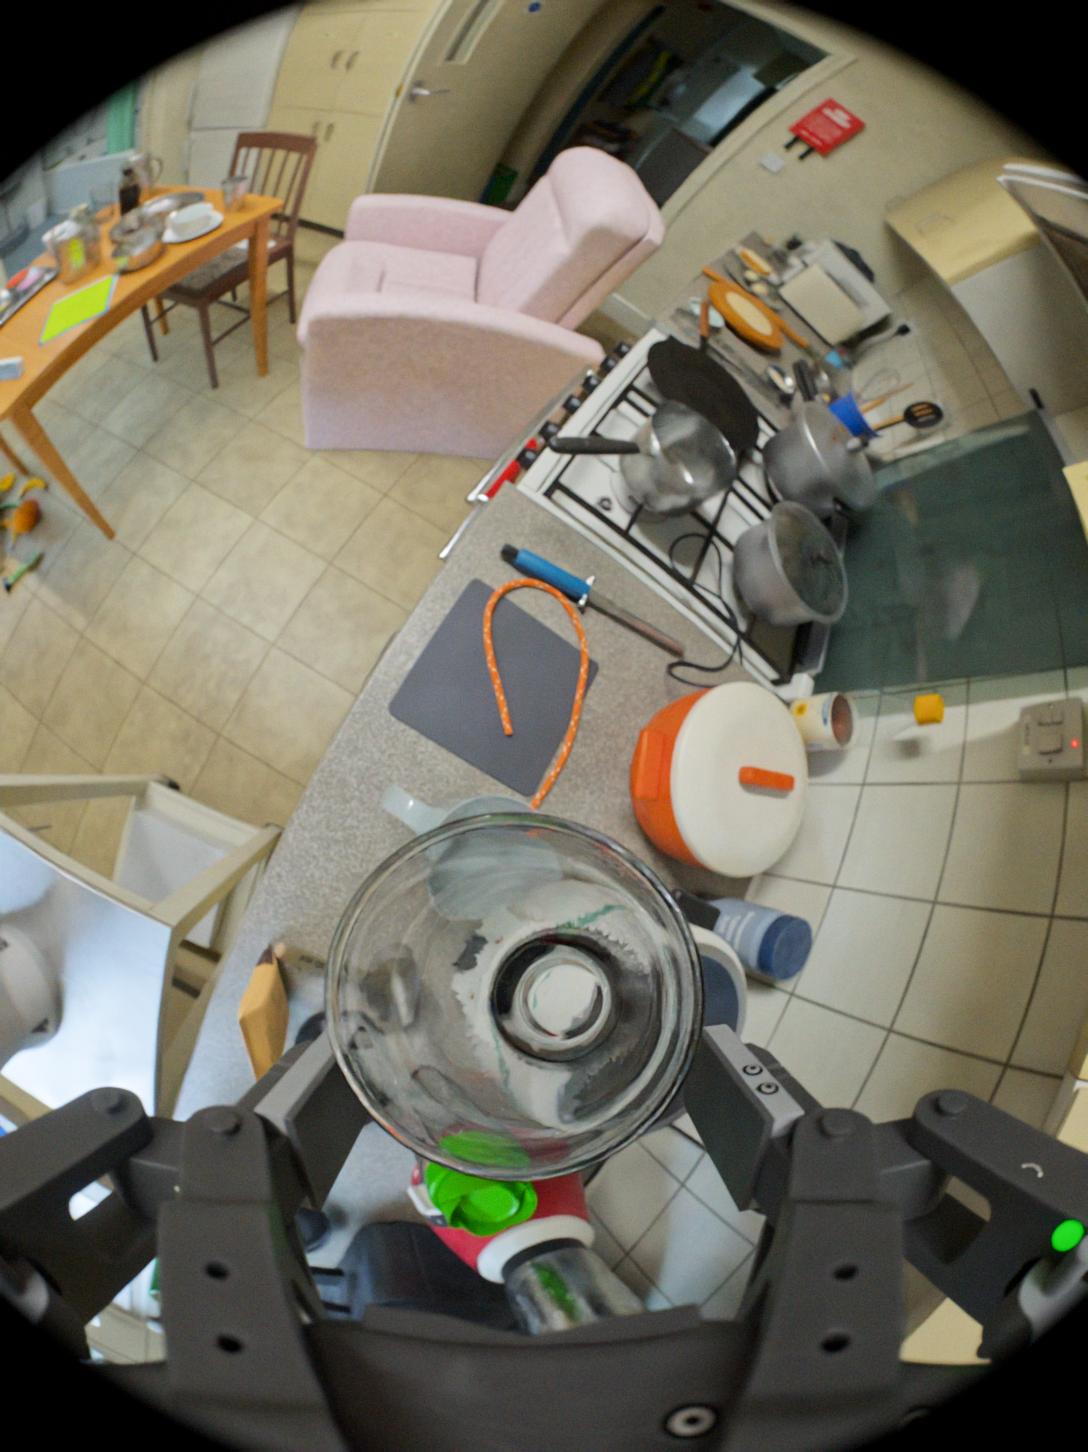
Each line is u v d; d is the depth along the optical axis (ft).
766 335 2.594
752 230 3.530
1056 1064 0.562
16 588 2.726
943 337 2.253
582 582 1.795
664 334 2.359
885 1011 1.235
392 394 3.598
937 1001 1.081
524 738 1.729
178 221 1.208
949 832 1.372
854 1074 1.180
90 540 3.150
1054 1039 0.619
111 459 3.184
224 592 3.810
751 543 2.020
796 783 1.734
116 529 3.285
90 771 3.163
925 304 2.602
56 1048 0.832
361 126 1.990
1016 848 1.079
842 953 1.537
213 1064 1.179
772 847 1.672
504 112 2.319
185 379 3.494
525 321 3.021
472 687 1.666
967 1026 0.929
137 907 1.120
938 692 1.677
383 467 4.484
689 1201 1.297
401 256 3.206
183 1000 2.876
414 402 3.775
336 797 1.468
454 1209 0.906
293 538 4.096
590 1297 0.697
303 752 4.069
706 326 2.215
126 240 1.048
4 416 1.068
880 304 2.830
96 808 3.167
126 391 3.157
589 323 5.802
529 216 2.698
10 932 0.806
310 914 1.400
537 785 1.737
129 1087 0.948
